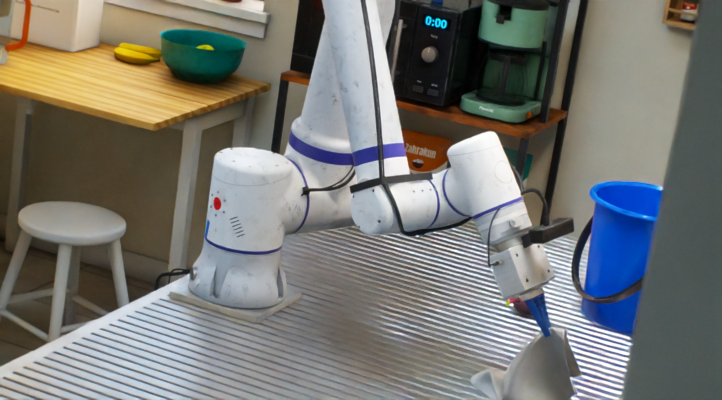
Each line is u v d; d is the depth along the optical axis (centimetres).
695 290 87.5
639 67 472.7
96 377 300.5
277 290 342.2
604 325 363.2
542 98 457.6
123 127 544.7
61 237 449.4
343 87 314.7
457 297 367.7
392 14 335.6
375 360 326.8
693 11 457.3
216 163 336.5
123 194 550.2
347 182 341.6
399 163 312.6
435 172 488.5
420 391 315.4
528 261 312.8
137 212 549.5
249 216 335.0
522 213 312.5
